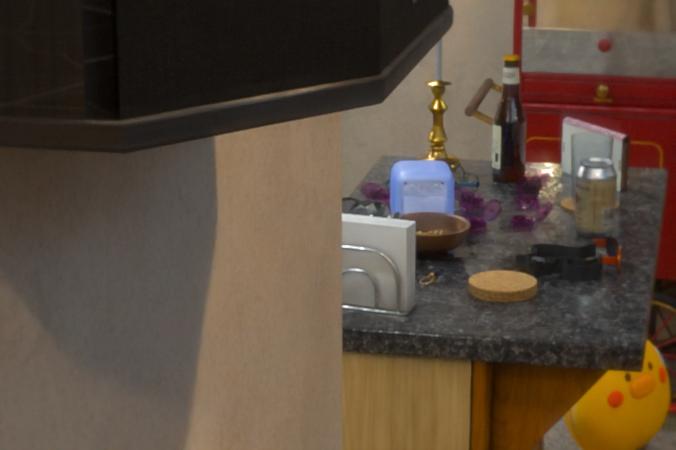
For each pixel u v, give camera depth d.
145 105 0.576
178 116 0.584
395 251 2.456
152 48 0.573
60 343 0.749
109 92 0.577
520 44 4.376
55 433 0.749
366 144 5.017
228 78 0.597
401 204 2.848
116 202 0.811
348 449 2.497
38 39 0.569
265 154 1.081
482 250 2.775
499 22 4.840
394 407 2.464
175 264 0.908
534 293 2.550
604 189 2.807
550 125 4.390
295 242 1.174
